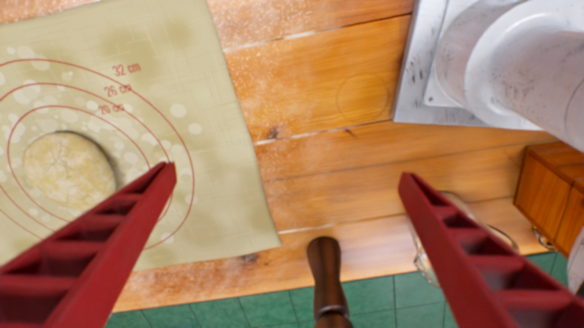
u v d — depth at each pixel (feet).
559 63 0.734
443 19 1.127
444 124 1.332
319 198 1.567
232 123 1.369
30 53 1.214
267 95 1.317
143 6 1.146
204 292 1.876
